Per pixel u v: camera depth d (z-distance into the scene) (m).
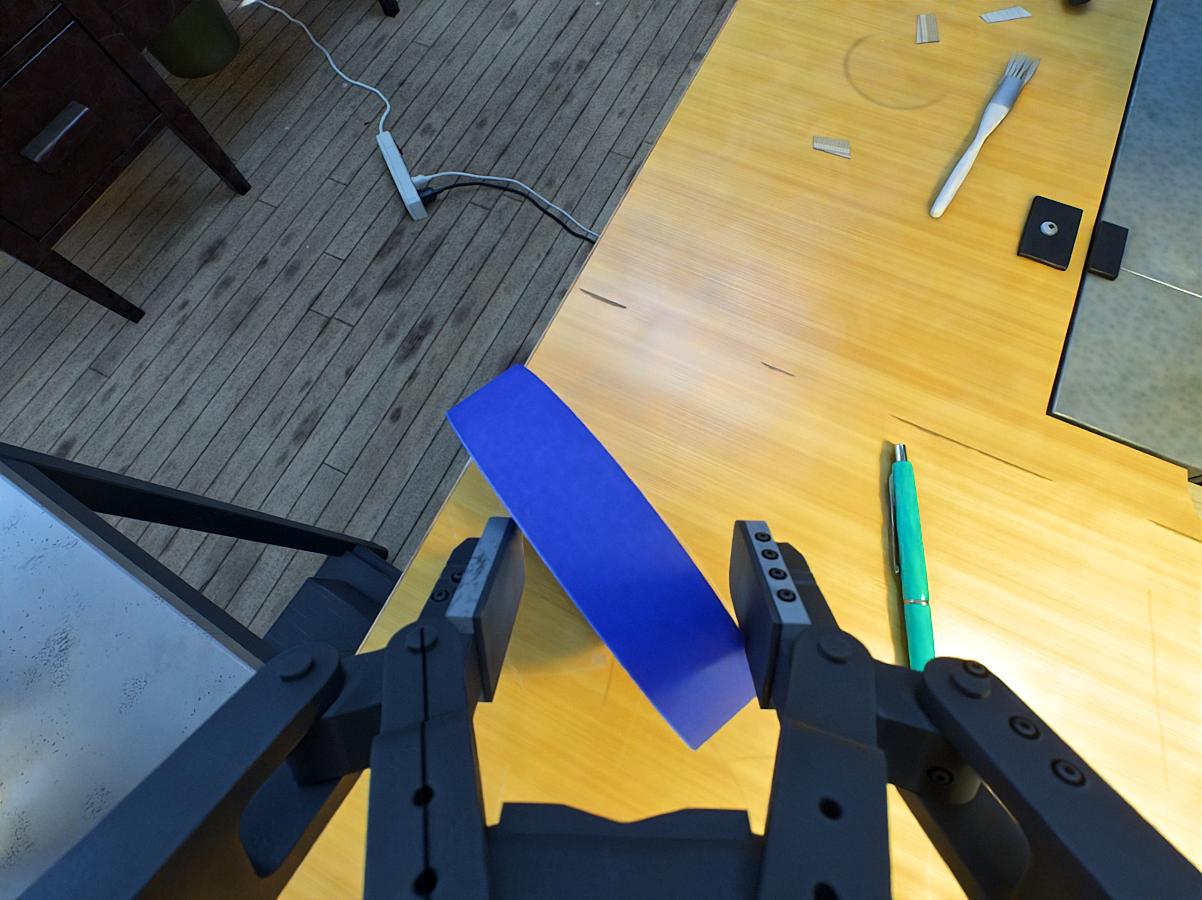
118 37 0.927
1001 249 0.268
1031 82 0.301
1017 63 0.299
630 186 0.287
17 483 0.342
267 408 1.086
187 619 0.309
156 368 1.122
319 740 0.083
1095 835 0.061
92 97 0.931
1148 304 0.255
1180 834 0.191
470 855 0.055
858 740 0.071
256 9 1.457
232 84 1.372
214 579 0.982
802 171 0.287
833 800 0.060
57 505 0.346
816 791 0.060
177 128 1.073
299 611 0.715
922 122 0.295
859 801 0.059
